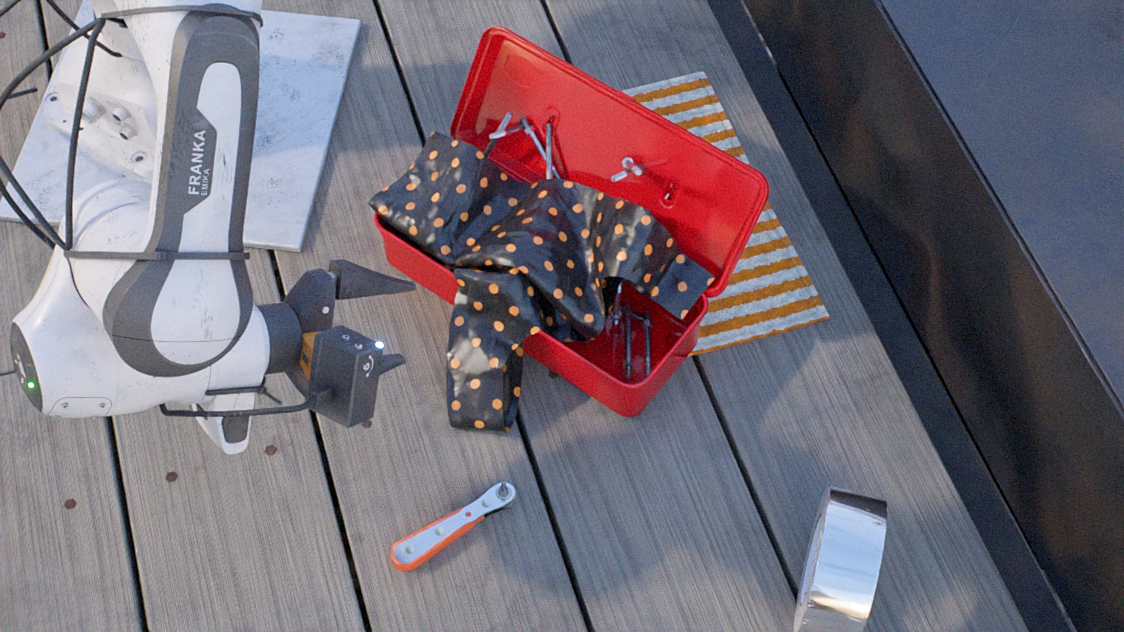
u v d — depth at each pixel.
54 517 1.316
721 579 1.291
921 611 1.278
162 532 1.309
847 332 1.434
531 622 1.267
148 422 1.370
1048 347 1.223
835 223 1.552
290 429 1.368
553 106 1.418
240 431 1.156
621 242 1.326
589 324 1.357
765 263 1.473
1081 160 1.272
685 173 1.364
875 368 1.412
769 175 1.539
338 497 1.330
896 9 1.368
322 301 1.167
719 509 1.328
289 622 1.265
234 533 1.310
